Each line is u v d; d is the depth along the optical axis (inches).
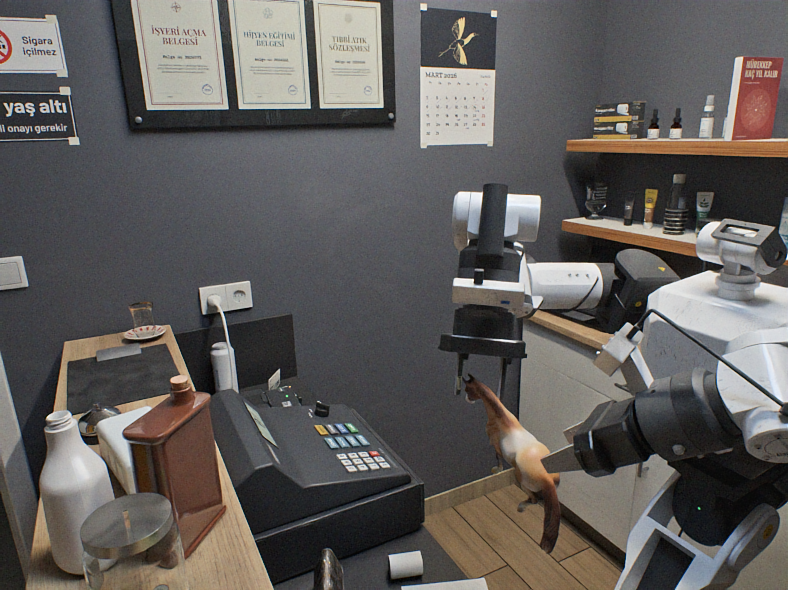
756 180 67.03
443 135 74.82
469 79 74.49
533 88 79.56
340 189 70.13
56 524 26.42
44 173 55.48
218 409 44.86
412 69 70.49
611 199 86.88
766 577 58.34
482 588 37.96
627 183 83.74
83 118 55.82
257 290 68.50
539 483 27.90
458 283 27.75
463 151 76.90
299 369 73.81
